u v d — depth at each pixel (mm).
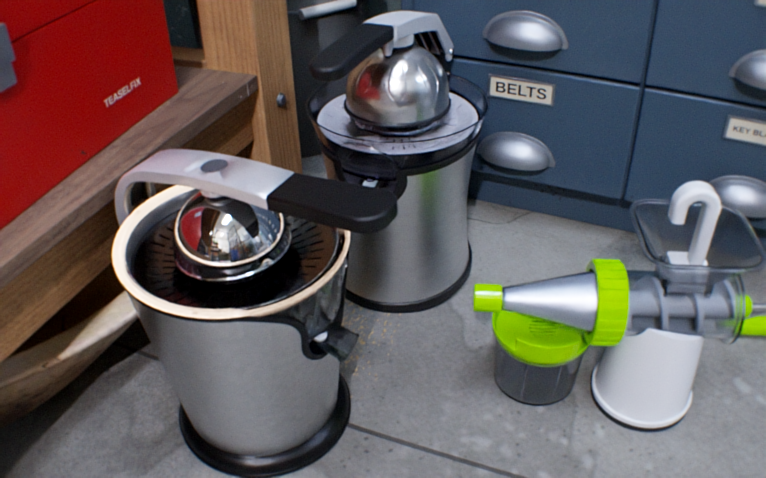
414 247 767
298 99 1053
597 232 931
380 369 742
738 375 708
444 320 801
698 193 540
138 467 642
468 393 710
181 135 676
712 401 681
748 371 711
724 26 692
